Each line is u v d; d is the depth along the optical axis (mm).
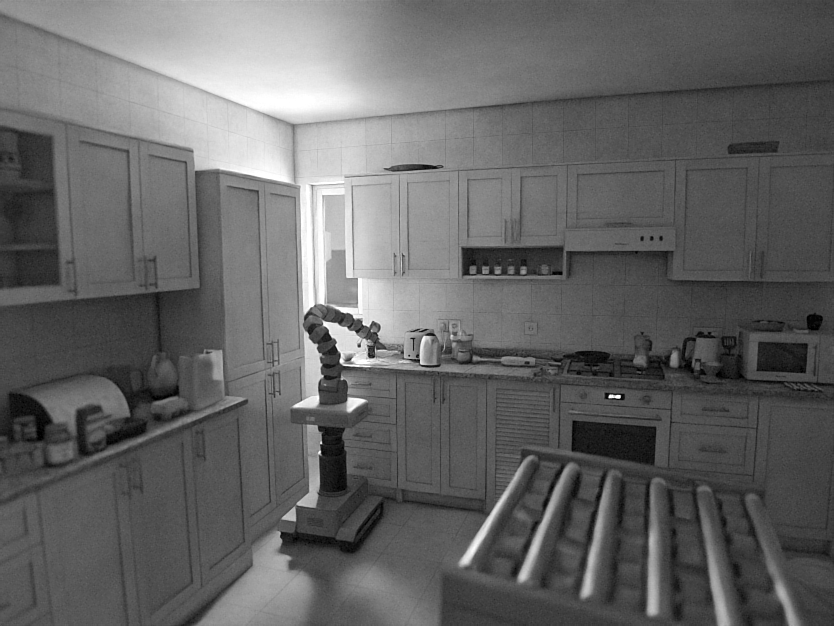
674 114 3439
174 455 2395
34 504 1779
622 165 3262
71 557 1919
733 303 3440
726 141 3360
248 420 3128
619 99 3534
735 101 3321
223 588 2710
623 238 3174
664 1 2177
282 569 2899
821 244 2977
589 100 3593
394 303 4176
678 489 2051
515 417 3371
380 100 3642
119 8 2184
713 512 1838
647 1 2180
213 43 2594
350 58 2840
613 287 3664
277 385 3398
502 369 3490
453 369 3506
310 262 4407
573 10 2274
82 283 2224
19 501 1730
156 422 2430
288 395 3518
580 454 2263
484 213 3564
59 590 1864
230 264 2946
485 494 3476
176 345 3027
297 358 3612
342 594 2680
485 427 3431
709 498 1943
